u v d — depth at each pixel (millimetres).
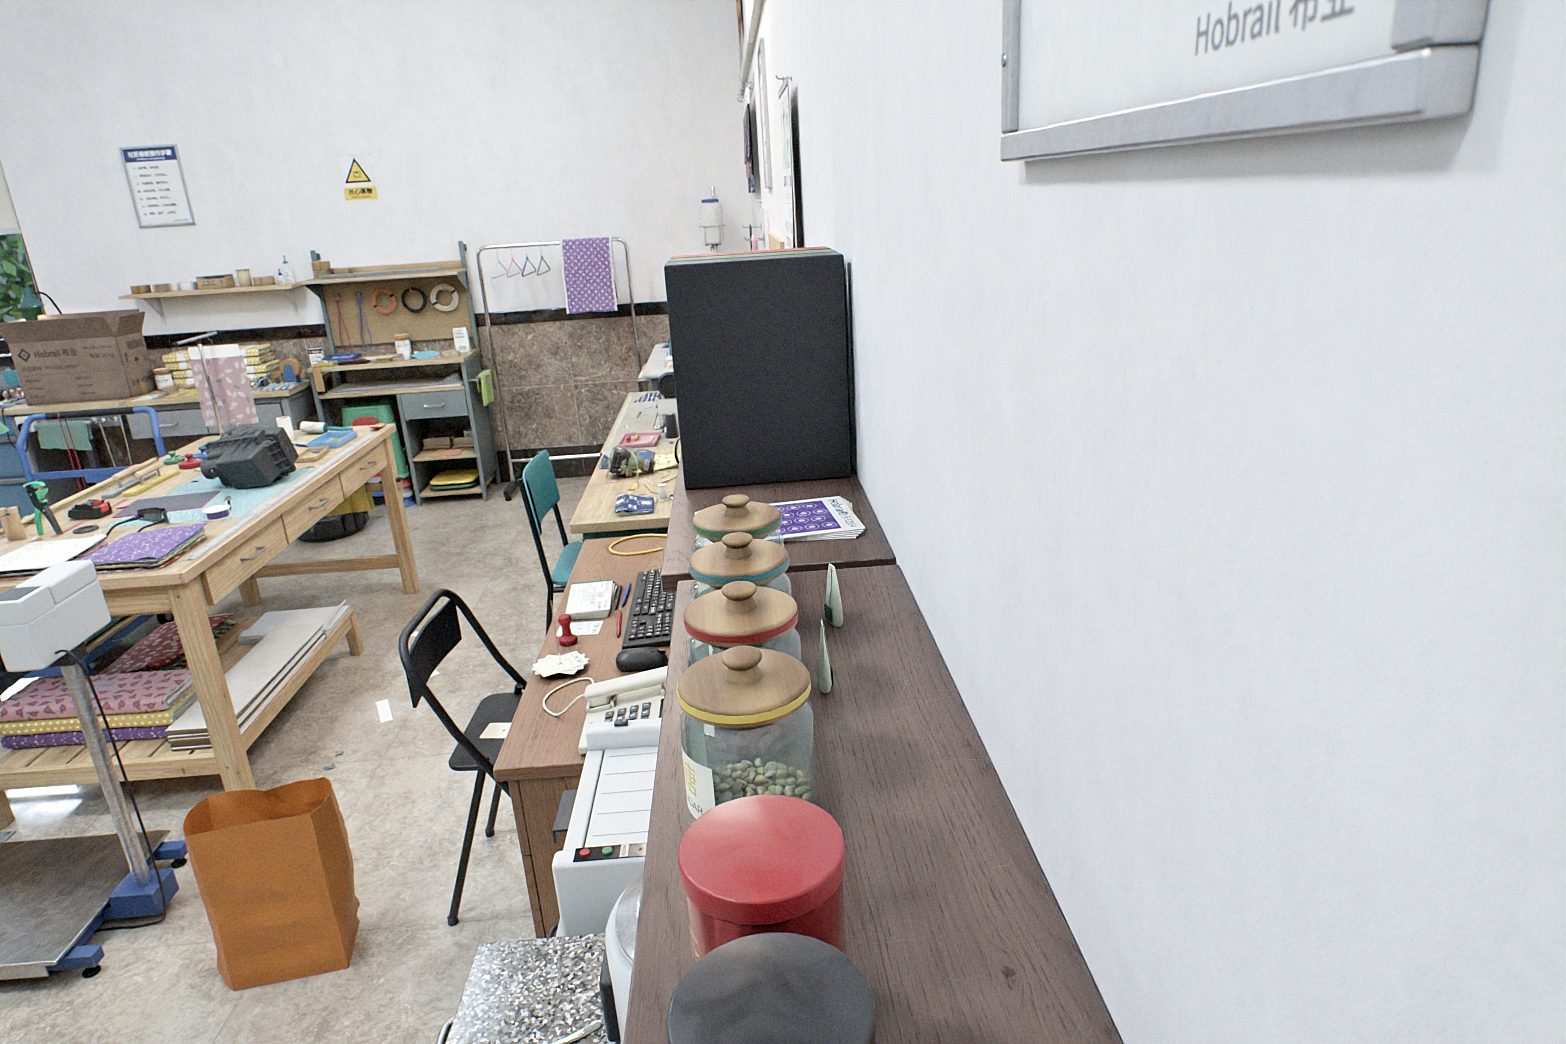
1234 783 327
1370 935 257
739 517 875
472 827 2304
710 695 569
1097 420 429
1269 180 279
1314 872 282
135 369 5403
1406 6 201
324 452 3819
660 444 3831
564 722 1845
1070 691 494
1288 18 252
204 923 2449
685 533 1163
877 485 1161
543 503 3484
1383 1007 254
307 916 2215
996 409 597
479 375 5685
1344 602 259
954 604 765
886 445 1064
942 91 677
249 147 5502
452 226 5709
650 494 3126
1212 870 348
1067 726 503
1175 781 374
